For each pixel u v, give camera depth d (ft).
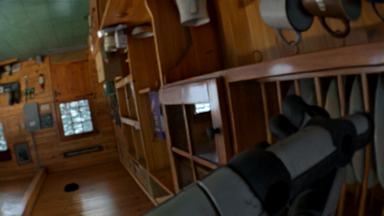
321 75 1.375
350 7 1.113
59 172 17.797
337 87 1.382
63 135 18.227
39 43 13.727
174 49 3.664
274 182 0.295
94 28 6.256
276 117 0.691
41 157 17.566
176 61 3.681
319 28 2.085
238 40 3.349
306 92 1.728
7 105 16.371
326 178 0.387
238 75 1.824
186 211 0.282
